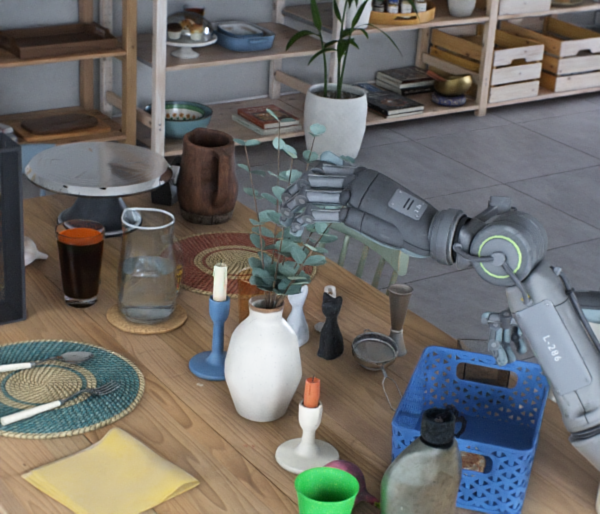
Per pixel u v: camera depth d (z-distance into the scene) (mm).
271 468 1954
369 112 5978
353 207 1512
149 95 5780
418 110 5996
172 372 2206
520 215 1496
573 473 1989
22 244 2291
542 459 2020
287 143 5684
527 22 6801
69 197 2907
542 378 2060
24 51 4929
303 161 5484
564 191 5329
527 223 1480
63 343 2267
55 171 2678
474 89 6287
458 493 1879
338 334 2271
